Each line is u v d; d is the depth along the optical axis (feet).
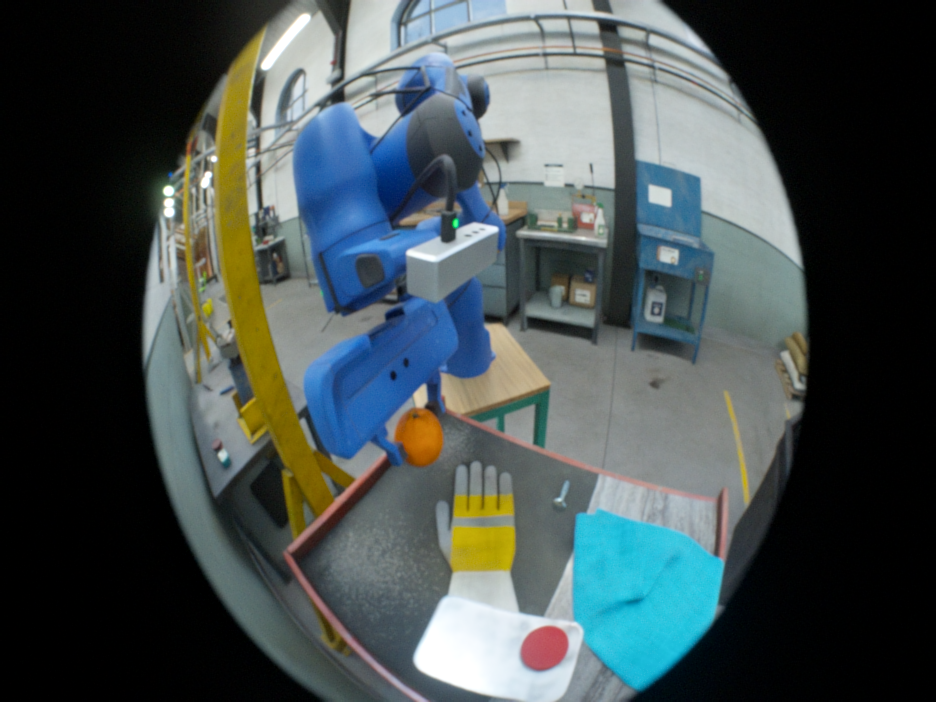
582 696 0.503
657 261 6.516
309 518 3.710
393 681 0.607
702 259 5.750
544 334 9.032
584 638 0.763
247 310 1.501
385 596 1.030
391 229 0.900
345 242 0.750
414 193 0.937
